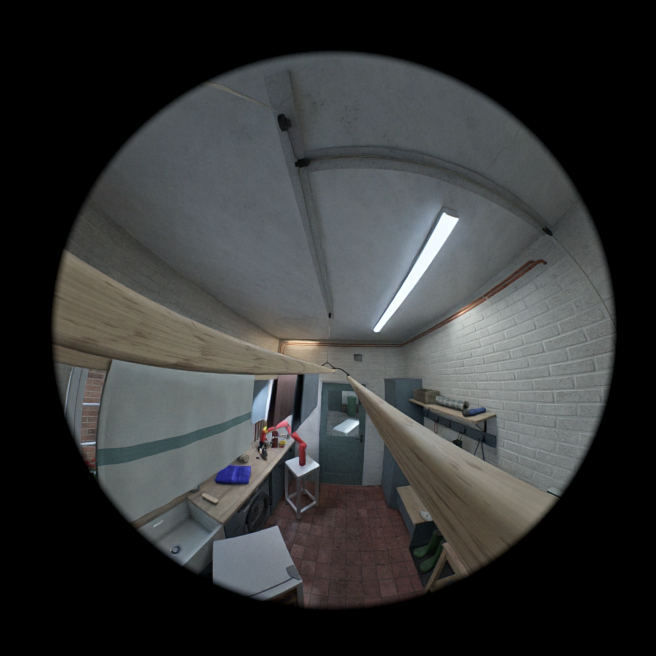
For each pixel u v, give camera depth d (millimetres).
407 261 633
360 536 510
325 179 299
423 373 1524
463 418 592
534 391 257
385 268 709
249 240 527
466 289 751
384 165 228
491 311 610
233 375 319
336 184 316
